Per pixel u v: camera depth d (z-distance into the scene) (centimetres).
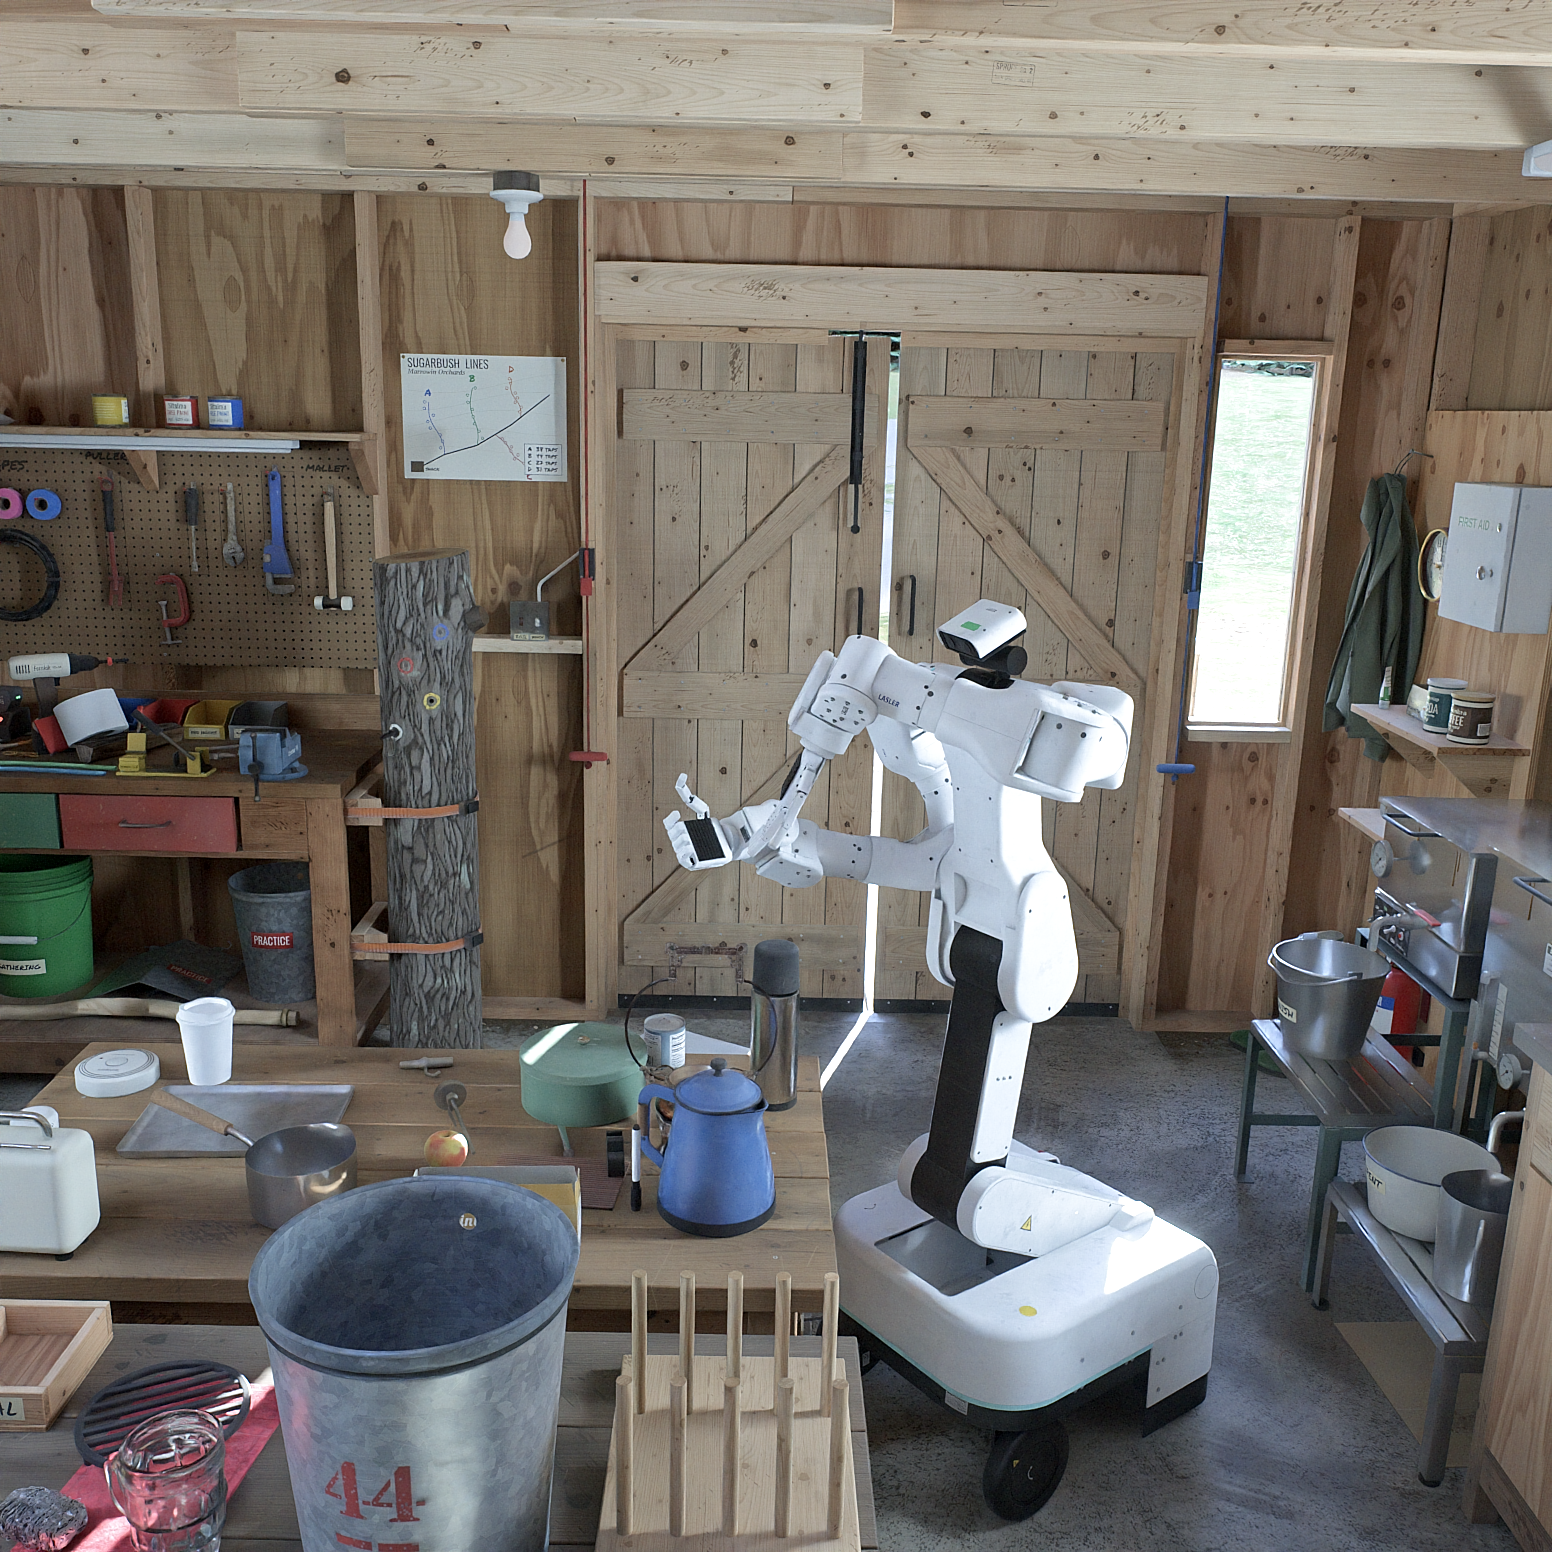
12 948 399.2
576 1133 221.5
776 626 427.9
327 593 414.1
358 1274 148.7
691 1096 194.3
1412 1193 280.1
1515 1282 236.5
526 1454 134.0
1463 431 379.5
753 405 411.0
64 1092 230.5
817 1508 148.2
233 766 376.3
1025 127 253.6
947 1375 244.5
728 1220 193.7
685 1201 194.1
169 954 417.1
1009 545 420.7
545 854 443.0
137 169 387.6
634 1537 143.8
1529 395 367.7
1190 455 406.9
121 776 364.0
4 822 364.4
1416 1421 274.5
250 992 408.5
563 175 315.1
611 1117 224.4
